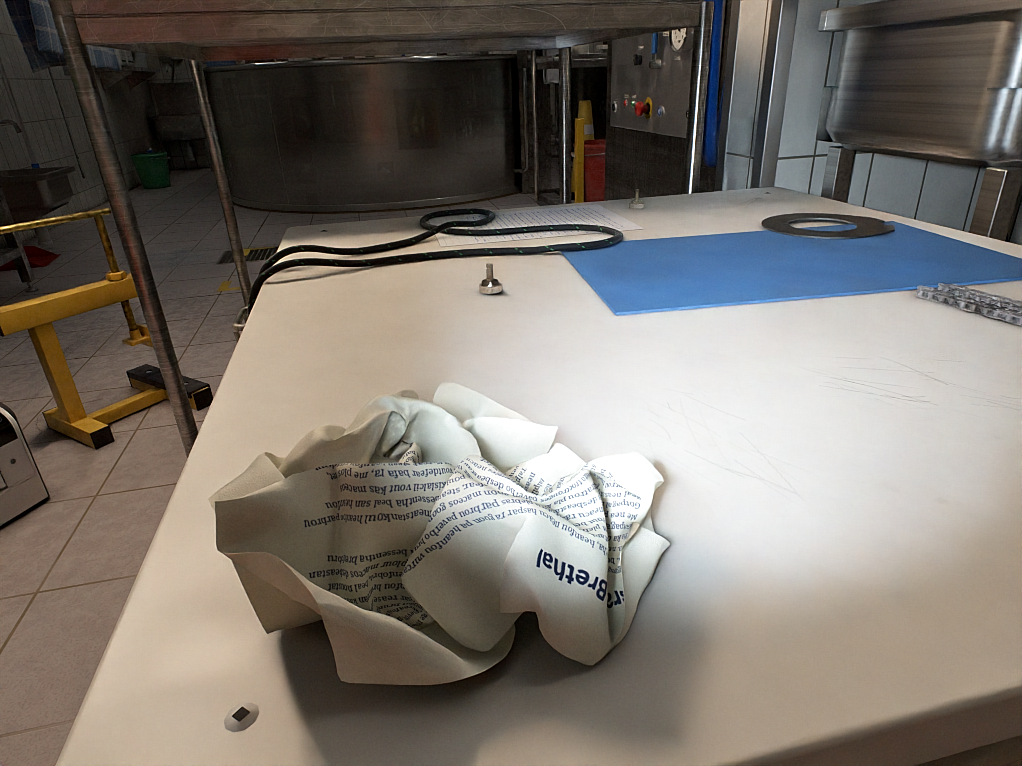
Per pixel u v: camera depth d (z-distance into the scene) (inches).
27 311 57.80
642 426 13.09
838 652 7.91
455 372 15.89
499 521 7.78
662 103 70.52
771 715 7.18
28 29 33.16
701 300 19.76
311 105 158.48
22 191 132.28
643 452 12.20
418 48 57.09
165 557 10.02
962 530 9.86
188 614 8.91
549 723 7.20
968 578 8.95
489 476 8.57
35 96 166.30
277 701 7.59
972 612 8.40
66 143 180.35
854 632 8.18
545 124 180.79
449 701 7.50
